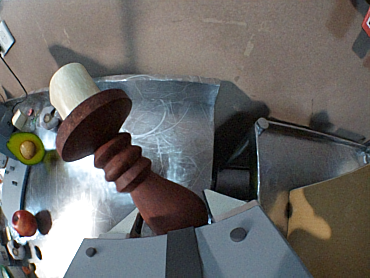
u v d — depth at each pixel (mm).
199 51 188
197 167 198
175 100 251
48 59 174
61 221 143
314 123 276
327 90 170
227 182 543
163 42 178
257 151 216
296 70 167
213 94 222
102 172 191
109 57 202
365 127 186
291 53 144
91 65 216
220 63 202
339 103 179
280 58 160
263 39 142
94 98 63
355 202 52
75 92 70
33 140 164
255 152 223
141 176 83
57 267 91
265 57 169
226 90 257
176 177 191
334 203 86
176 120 232
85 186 179
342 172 201
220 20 134
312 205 128
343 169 204
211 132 222
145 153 207
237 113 317
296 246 124
